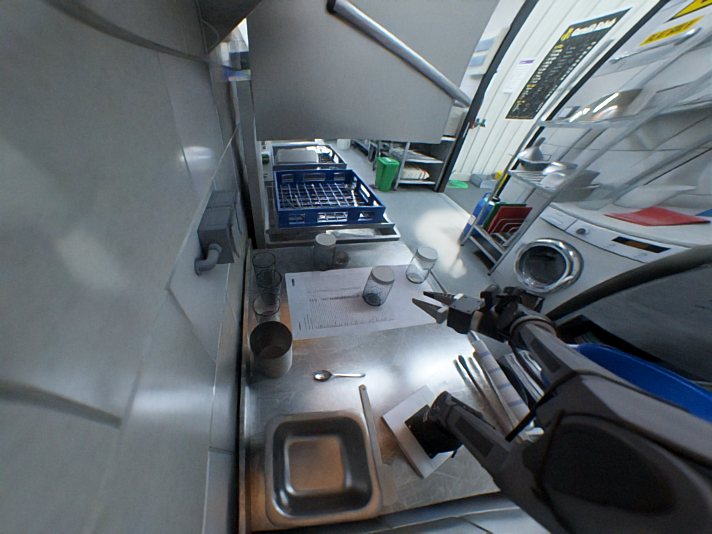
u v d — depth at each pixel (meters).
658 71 1.310
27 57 0.086
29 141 0.083
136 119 0.164
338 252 0.857
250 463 0.422
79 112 0.107
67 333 0.098
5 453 0.069
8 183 0.075
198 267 0.306
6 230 0.074
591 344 0.923
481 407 0.472
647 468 0.108
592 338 1.364
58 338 0.092
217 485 0.278
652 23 1.376
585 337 1.398
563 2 2.257
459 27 0.480
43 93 0.089
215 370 0.351
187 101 0.283
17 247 0.077
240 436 0.413
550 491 0.129
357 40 0.491
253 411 0.500
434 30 0.481
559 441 0.136
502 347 1.459
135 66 0.159
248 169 0.734
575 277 1.258
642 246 1.053
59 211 0.097
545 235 1.423
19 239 0.078
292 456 0.387
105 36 0.127
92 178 0.120
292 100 0.594
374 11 0.452
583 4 2.300
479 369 0.541
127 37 0.154
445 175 3.106
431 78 0.542
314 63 0.527
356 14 0.437
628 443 0.115
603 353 0.924
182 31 0.259
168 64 0.219
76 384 0.099
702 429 0.131
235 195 0.393
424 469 0.385
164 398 0.187
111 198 0.138
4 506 0.070
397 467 0.405
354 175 1.269
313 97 0.591
